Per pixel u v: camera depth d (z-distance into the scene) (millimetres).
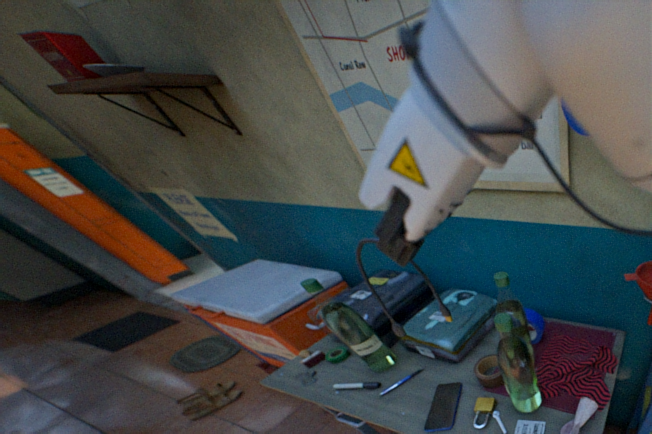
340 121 643
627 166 156
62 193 2265
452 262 896
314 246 1076
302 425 1509
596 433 598
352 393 709
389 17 473
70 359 2011
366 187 184
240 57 616
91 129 972
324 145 718
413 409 664
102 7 631
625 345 931
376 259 1012
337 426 1495
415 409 664
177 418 1578
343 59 544
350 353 826
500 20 124
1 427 1580
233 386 1739
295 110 670
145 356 2003
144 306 2540
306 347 973
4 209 2044
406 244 249
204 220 1190
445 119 160
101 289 2833
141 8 605
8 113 2301
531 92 151
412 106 149
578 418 592
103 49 713
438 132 157
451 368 762
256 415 1571
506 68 138
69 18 678
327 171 779
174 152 924
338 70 562
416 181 176
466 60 136
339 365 789
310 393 715
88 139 1022
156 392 1734
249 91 671
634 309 801
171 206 1190
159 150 941
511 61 136
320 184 824
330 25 509
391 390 712
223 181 956
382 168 173
